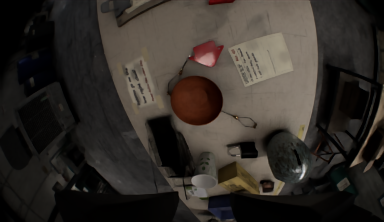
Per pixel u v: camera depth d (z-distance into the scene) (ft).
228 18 0.544
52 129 2.895
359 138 3.221
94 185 9.237
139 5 0.415
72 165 6.016
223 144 1.257
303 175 0.694
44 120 2.224
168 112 1.080
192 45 0.704
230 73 0.820
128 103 1.039
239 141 1.213
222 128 1.137
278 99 0.889
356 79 1.541
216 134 1.187
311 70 0.653
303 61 0.630
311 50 0.542
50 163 4.127
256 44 0.642
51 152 4.425
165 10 0.504
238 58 0.734
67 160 5.537
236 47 0.682
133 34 0.614
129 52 0.717
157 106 1.048
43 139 2.218
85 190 6.888
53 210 2.999
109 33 0.557
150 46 0.702
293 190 7.220
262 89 0.862
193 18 0.561
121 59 0.750
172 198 0.244
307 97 0.814
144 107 1.061
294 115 0.952
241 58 0.731
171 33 0.640
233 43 0.669
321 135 3.784
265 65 0.732
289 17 0.422
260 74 0.784
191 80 0.800
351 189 3.462
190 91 0.911
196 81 0.821
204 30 0.623
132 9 0.427
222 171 1.439
